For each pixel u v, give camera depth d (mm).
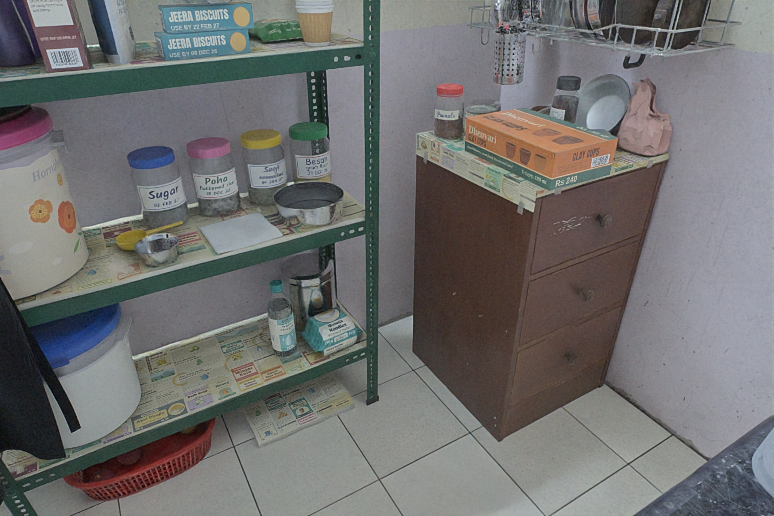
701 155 1175
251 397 1301
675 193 1254
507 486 1317
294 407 1525
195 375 1344
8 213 860
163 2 1103
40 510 1273
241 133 1313
